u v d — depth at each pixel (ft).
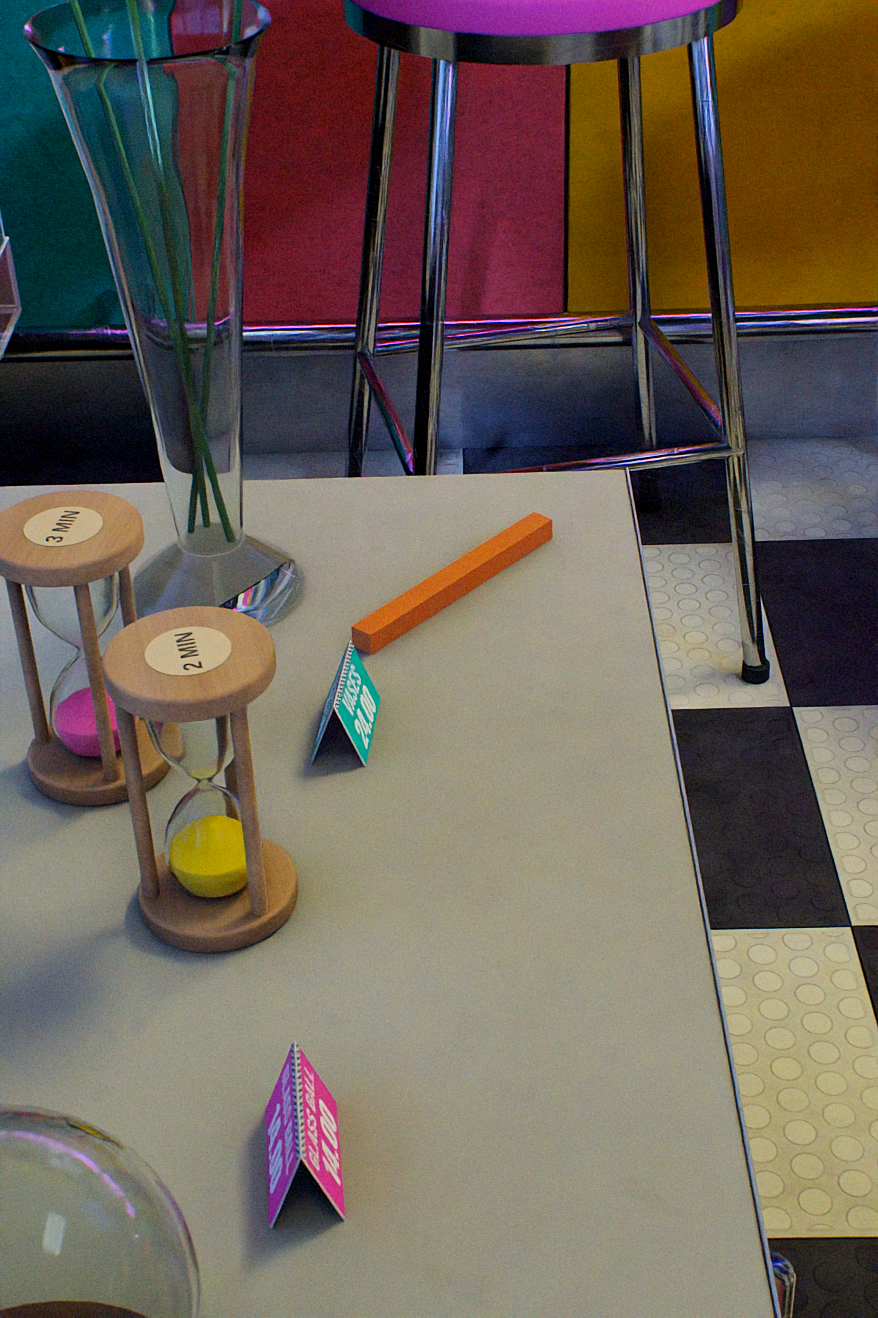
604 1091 2.363
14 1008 2.515
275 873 2.667
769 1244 4.163
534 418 7.171
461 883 2.692
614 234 6.766
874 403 7.148
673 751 2.936
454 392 7.107
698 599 6.313
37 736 2.930
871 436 7.221
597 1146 2.292
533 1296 2.121
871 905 5.049
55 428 7.184
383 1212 2.221
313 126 6.541
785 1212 4.232
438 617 3.267
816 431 7.212
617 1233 2.187
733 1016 4.726
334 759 2.941
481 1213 2.215
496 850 2.749
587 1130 2.313
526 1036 2.444
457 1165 2.274
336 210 6.709
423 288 5.117
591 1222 2.201
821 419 7.183
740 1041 4.656
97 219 6.725
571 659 3.149
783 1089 4.526
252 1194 2.248
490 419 7.172
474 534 3.496
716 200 5.158
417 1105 2.353
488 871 2.712
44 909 2.674
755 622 5.800
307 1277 2.150
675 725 5.734
